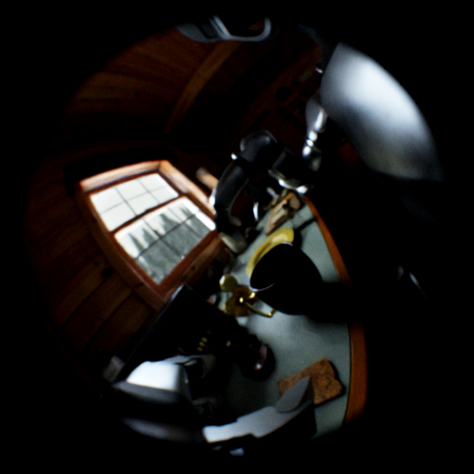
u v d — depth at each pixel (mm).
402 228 72
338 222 1365
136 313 352
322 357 80
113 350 190
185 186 1103
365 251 767
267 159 165
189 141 1736
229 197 190
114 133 629
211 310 232
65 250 215
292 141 2192
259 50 526
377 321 343
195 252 841
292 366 96
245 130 2404
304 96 1449
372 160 63
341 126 75
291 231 370
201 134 1900
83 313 182
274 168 175
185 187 1109
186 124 1407
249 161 166
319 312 136
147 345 117
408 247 69
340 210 1462
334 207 1644
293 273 122
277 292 123
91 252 325
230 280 417
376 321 350
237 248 739
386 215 679
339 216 1412
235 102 1628
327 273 176
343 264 157
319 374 62
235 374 135
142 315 364
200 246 860
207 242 959
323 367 66
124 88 309
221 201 192
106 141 597
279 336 156
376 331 305
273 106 1858
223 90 1176
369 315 423
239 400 81
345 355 61
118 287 356
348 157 1550
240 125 2360
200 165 1435
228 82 1050
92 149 474
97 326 202
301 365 89
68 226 256
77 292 202
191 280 613
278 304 129
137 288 402
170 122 1079
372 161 64
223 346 196
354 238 975
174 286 521
